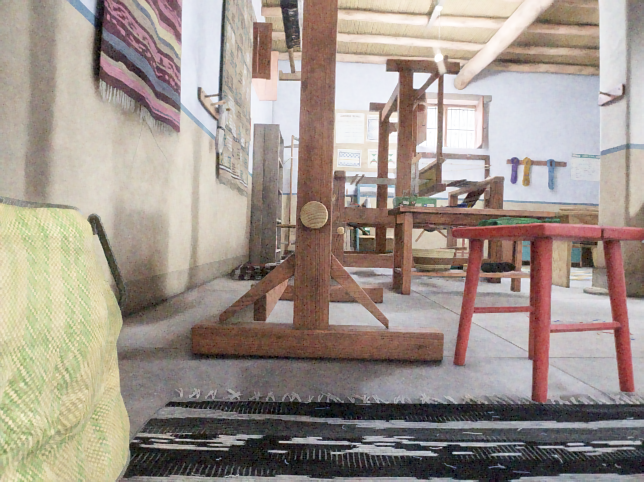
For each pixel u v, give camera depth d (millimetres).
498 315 1830
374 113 6307
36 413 312
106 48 1297
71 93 1168
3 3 879
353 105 6318
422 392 873
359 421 711
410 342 1091
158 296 1914
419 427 691
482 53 5178
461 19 4797
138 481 508
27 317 316
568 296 2573
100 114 1337
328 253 1094
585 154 6350
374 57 5979
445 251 2535
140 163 1668
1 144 905
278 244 5233
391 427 690
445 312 1881
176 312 1680
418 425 700
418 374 992
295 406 766
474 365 1074
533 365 820
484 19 4802
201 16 2417
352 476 541
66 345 349
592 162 6352
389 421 712
